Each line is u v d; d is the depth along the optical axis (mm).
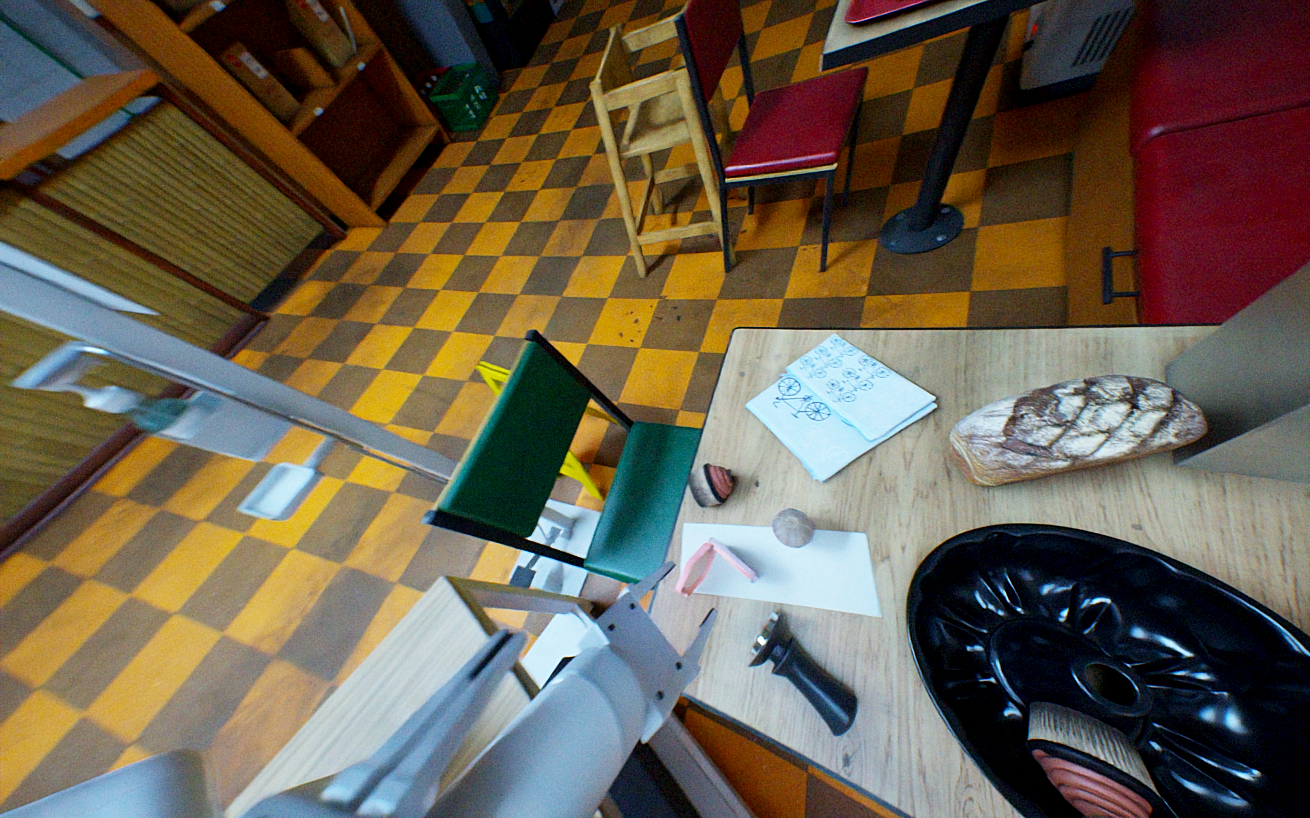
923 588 453
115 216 2459
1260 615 378
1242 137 980
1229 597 386
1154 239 935
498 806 235
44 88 3651
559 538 1502
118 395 608
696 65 1313
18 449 2327
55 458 2403
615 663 323
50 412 2374
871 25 1076
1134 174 1054
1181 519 477
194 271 2673
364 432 836
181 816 477
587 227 2460
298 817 208
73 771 1663
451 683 264
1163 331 566
